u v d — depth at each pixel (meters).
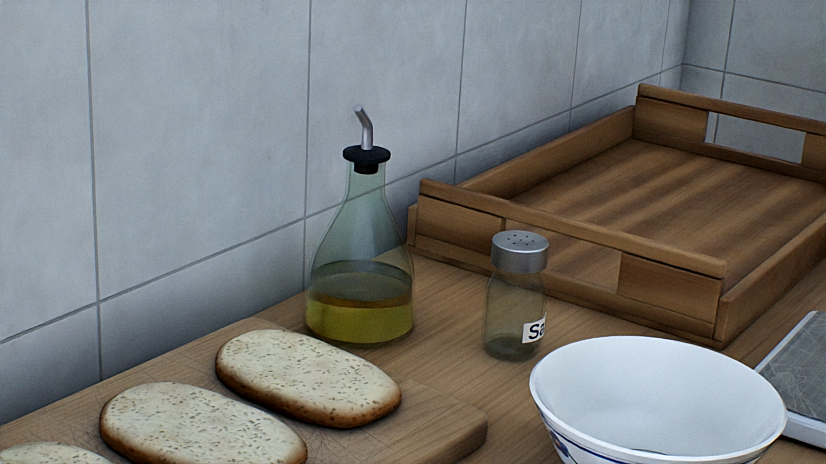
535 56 1.203
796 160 1.437
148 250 0.851
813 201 1.209
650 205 1.175
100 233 0.812
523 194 1.184
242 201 0.916
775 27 1.410
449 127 1.113
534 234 0.889
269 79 0.906
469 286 1.004
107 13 0.771
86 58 0.767
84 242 0.803
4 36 0.716
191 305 0.900
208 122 0.866
